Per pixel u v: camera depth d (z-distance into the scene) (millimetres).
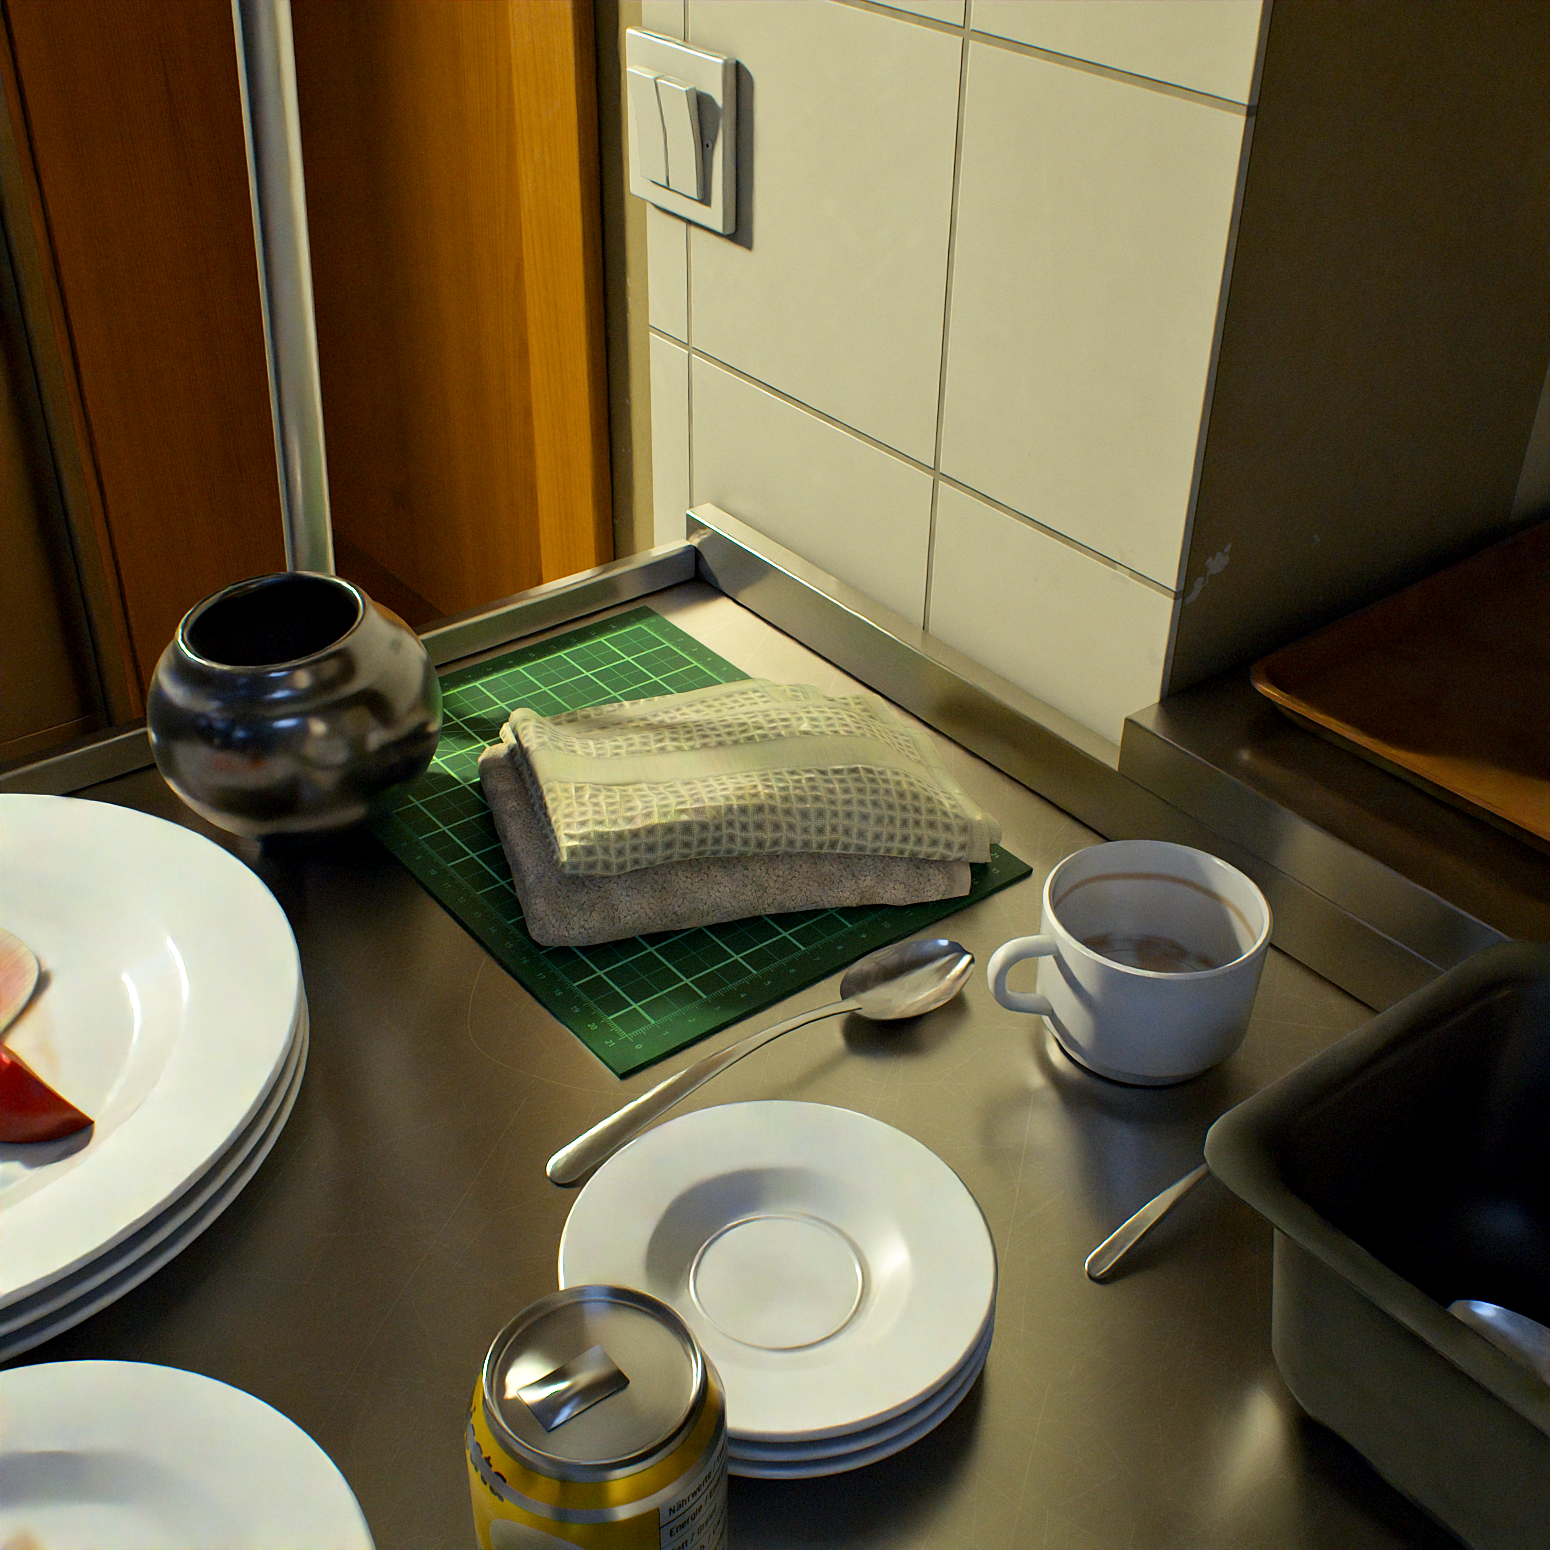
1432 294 816
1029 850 849
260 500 2127
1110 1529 562
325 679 779
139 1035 695
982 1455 583
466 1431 471
